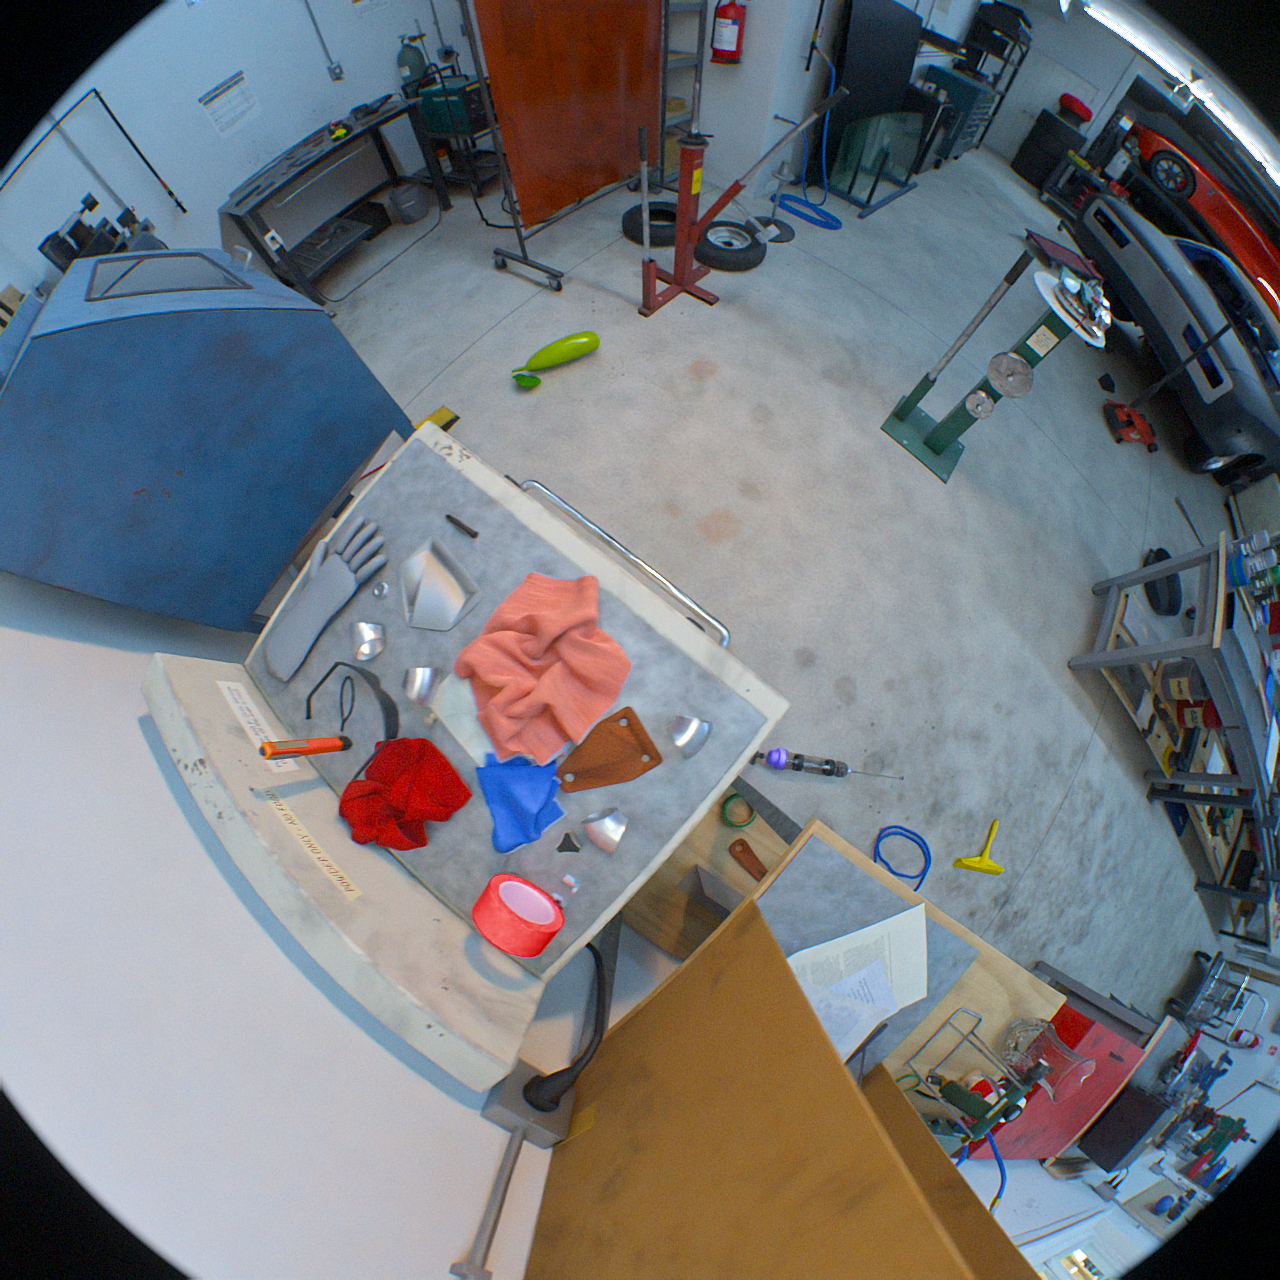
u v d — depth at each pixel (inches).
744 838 46.77
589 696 23.52
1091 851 55.08
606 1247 5.29
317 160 40.28
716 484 64.18
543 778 22.20
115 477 11.97
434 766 22.73
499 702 21.21
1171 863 53.15
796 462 64.99
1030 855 55.52
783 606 61.54
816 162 67.23
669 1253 4.42
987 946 21.78
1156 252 33.41
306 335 18.73
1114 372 74.14
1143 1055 17.00
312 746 19.28
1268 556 22.21
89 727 11.54
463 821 22.53
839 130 58.83
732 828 46.94
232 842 14.43
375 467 64.53
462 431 65.43
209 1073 5.39
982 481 65.54
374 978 13.77
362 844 20.66
